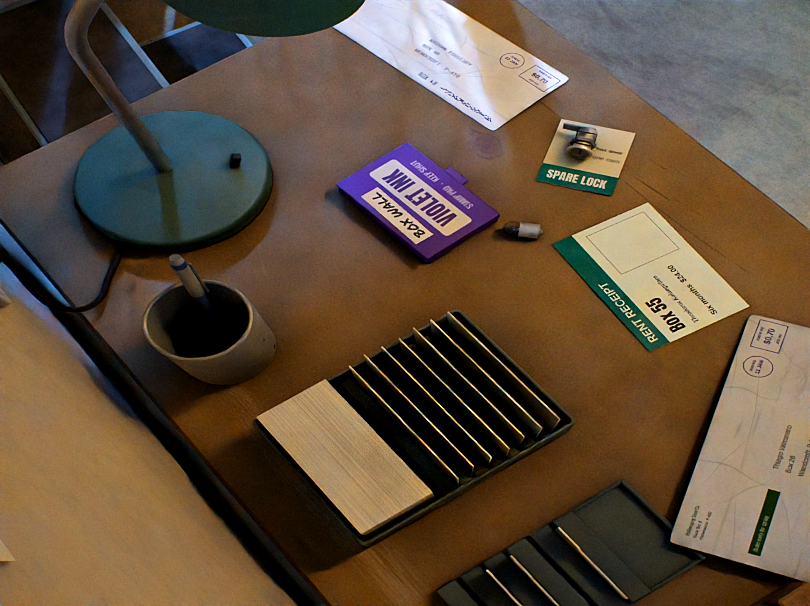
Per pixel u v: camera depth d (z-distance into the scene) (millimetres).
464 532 746
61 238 868
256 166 858
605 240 835
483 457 719
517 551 726
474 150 880
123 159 861
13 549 344
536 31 928
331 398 713
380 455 694
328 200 868
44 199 885
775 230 832
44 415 541
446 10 942
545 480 758
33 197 886
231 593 589
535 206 854
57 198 884
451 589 718
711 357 790
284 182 878
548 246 838
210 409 796
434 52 921
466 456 743
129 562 455
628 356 794
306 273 840
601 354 796
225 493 901
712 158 863
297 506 761
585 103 893
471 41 924
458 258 838
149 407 922
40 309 827
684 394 779
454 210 838
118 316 834
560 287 822
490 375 768
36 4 1532
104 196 851
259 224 862
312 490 717
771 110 1895
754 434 752
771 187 1829
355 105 906
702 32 1977
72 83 1467
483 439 749
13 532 357
